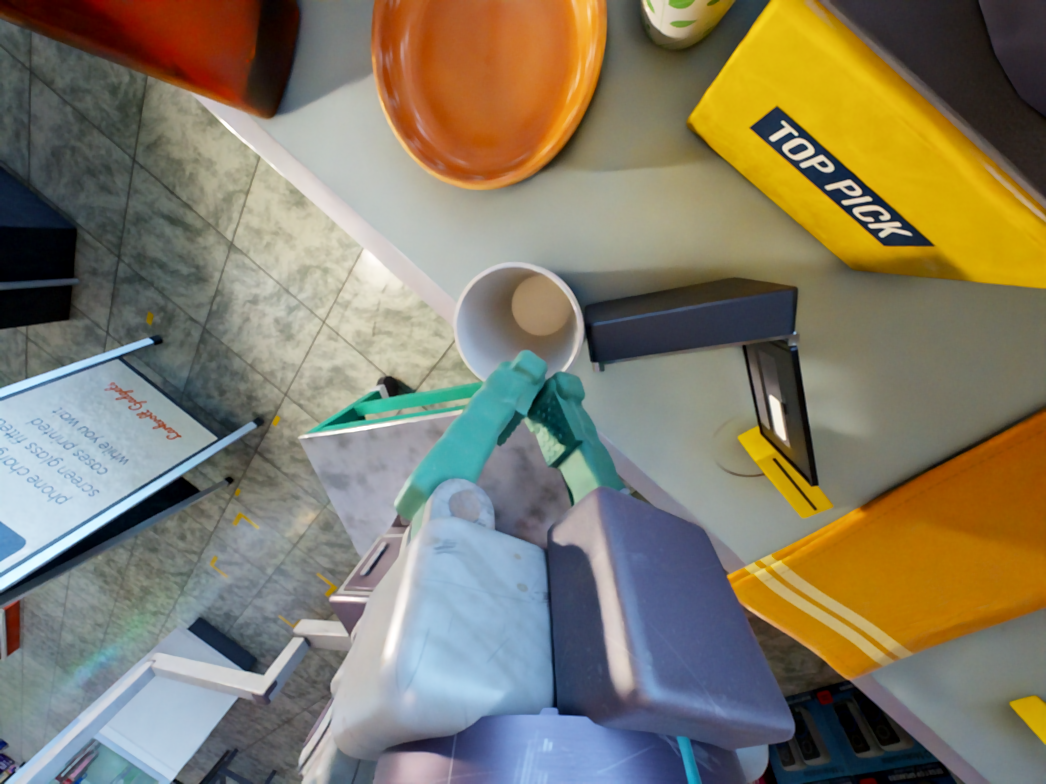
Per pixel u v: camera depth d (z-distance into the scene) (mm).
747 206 244
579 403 165
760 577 351
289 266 970
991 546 289
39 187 1070
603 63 233
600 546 62
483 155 264
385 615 64
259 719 2374
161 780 1541
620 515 66
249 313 1066
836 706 1045
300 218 908
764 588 355
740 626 61
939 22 106
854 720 997
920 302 242
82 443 944
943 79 110
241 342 1118
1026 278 140
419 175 287
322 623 607
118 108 910
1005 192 119
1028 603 300
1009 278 146
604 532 63
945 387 258
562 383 161
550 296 294
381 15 231
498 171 261
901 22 108
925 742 390
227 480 1384
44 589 2389
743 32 212
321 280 964
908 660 355
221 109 304
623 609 52
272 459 1303
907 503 289
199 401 1275
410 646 53
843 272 246
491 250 297
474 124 256
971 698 355
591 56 216
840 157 155
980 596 308
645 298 255
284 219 920
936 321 244
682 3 172
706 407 305
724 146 219
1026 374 244
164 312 1147
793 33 120
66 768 1469
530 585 69
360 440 685
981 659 336
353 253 911
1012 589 299
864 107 125
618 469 349
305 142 299
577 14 220
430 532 69
